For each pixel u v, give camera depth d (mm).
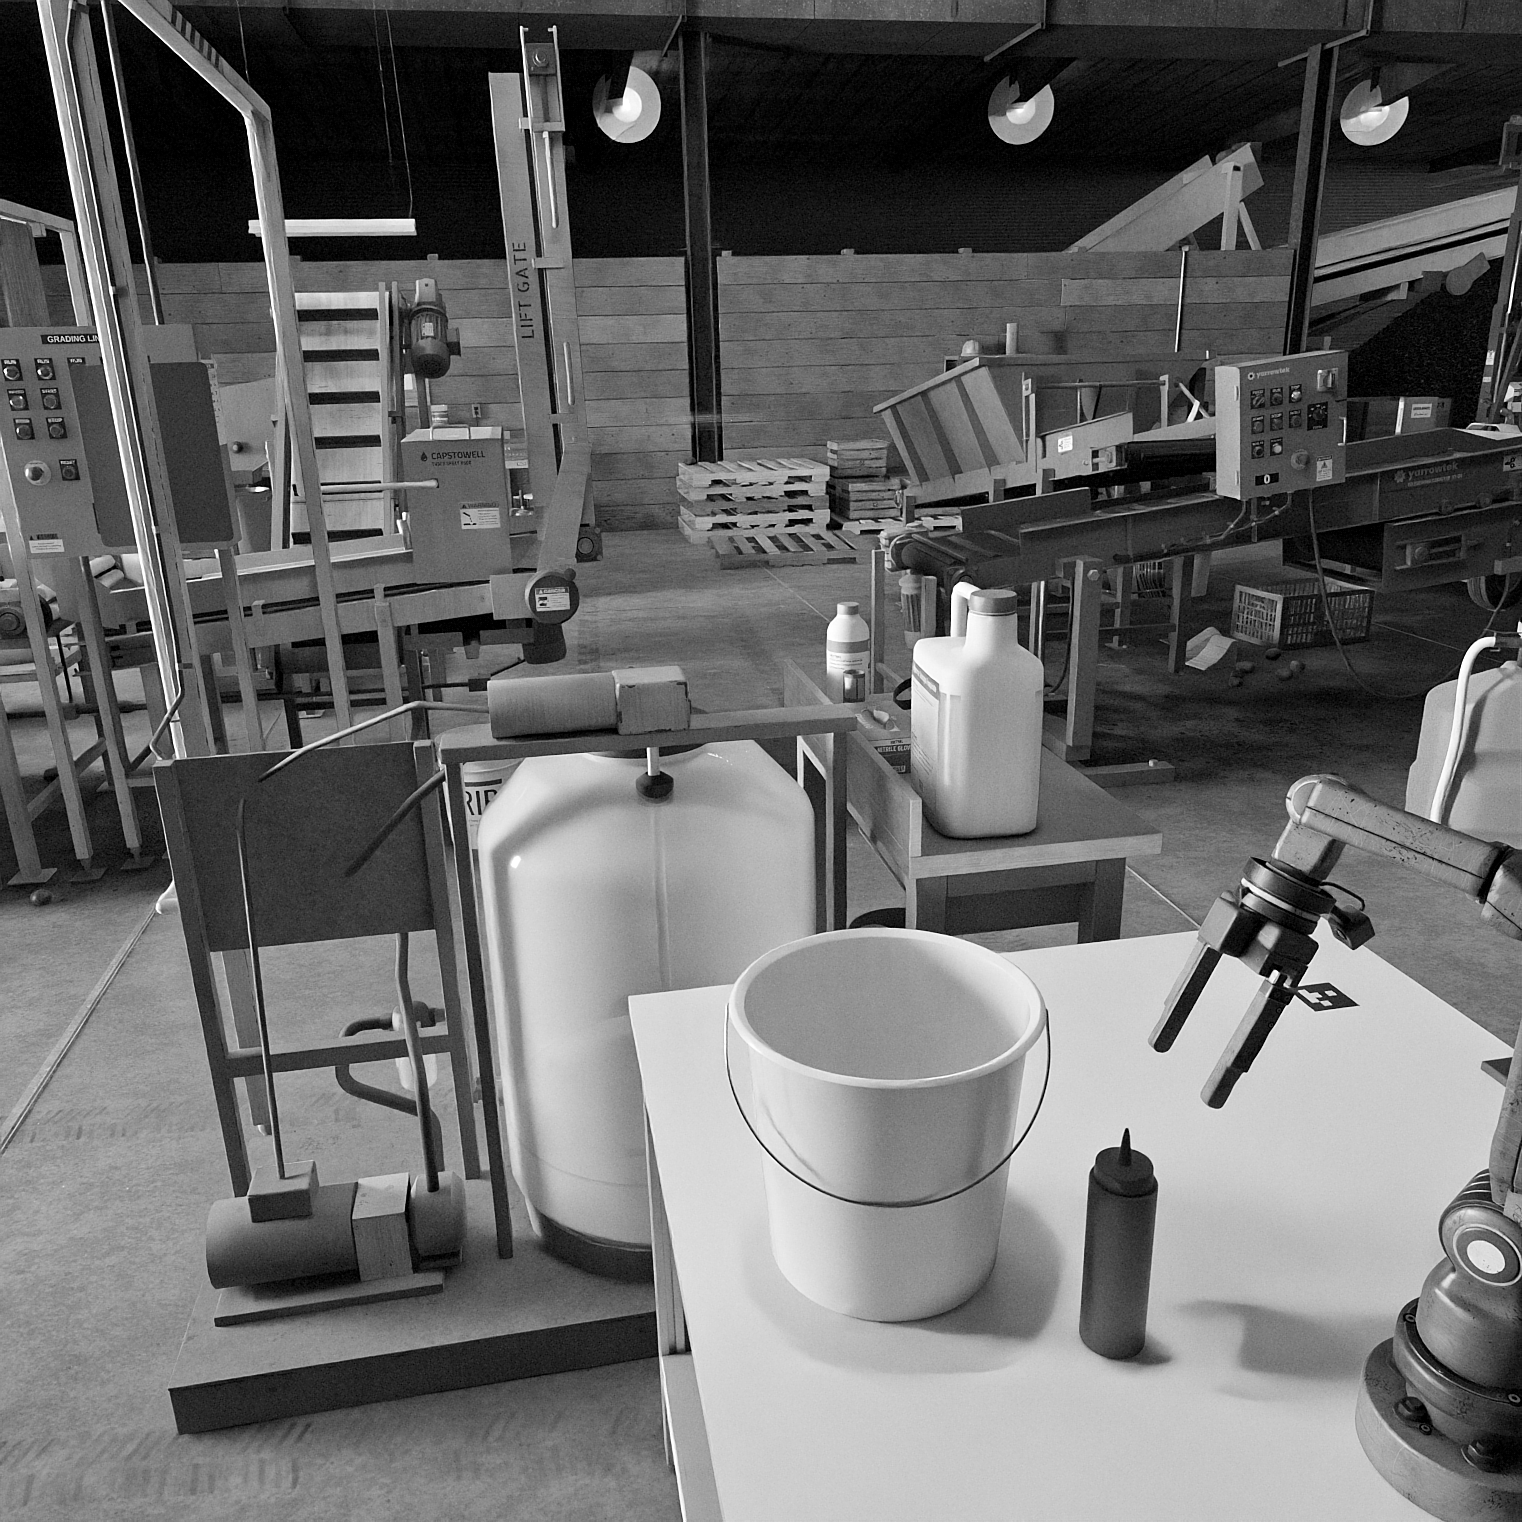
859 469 11491
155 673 4064
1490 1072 1411
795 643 7101
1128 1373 1019
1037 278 11792
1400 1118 1342
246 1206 2069
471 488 4080
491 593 4113
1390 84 19336
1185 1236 1174
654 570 9619
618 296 11137
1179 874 3898
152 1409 2000
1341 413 4315
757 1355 1047
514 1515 1796
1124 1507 902
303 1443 1925
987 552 4671
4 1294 2257
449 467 4047
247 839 2124
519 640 4294
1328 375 4244
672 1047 1516
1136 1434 962
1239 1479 922
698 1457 1611
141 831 4490
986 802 1825
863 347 11685
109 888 4006
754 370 11563
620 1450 1898
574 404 4070
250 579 4116
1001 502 5160
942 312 11723
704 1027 1559
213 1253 2019
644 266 11099
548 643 5062
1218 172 16277
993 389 6168
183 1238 2390
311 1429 1950
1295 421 4283
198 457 2235
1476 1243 852
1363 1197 1220
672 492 11768
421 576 4137
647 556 10295
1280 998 918
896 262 11502
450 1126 2549
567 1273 2132
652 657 6863
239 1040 2535
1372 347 27020
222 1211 2059
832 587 8745
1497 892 798
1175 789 4634
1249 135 23043
